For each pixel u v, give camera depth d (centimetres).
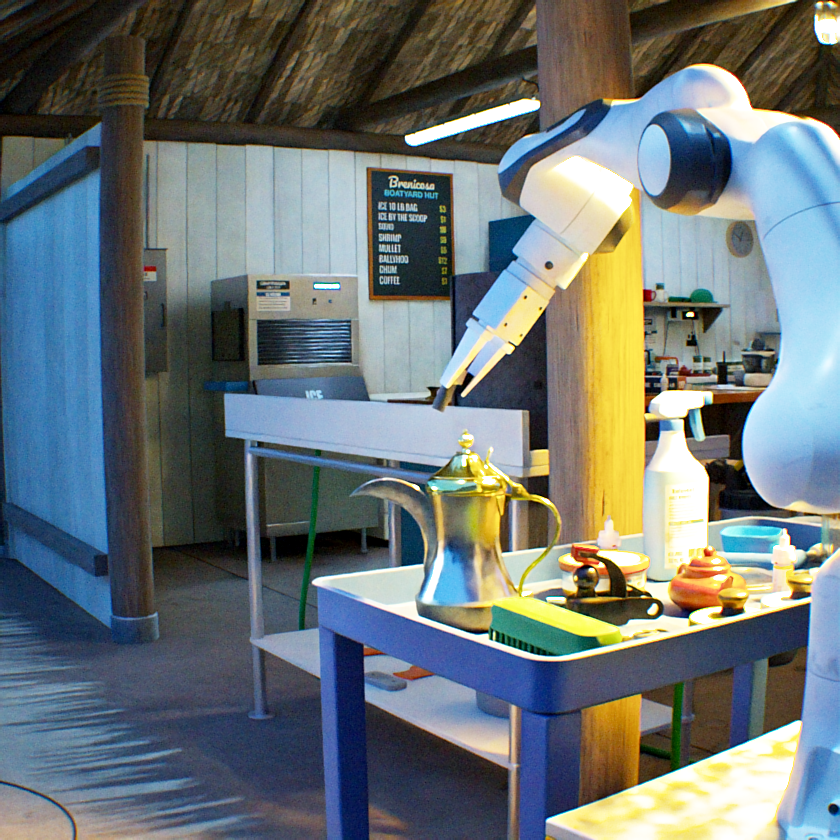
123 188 436.9
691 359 884.2
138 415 445.2
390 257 738.9
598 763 204.9
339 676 147.8
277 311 633.0
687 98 110.5
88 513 478.5
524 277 152.7
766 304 910.5
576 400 202.8
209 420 681.9
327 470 633.5
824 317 88.2
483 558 142.1
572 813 98.2
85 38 480.8
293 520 623.9
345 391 646.5
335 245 720.6
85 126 643.5
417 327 753.8
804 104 900.0
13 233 593.6
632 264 202.4
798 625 127.9
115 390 440.8
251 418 337.1
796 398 83.9
